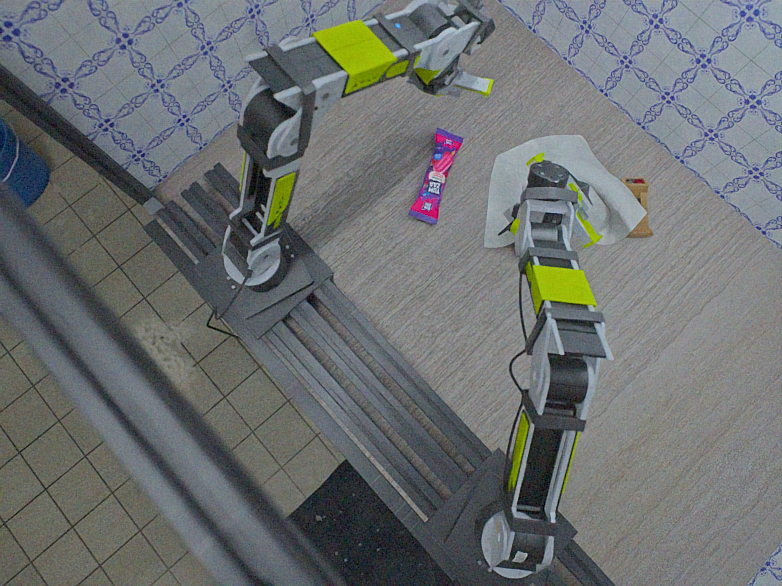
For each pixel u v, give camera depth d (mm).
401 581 1580
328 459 1659
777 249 983
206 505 215
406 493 850
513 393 924
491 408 918
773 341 946
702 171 990
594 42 970
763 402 924
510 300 959
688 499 889
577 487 892
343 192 1001
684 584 861
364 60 558
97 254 1795
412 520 881
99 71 719
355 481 1639
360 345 940
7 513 1621
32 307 228
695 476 897
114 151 853
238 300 893
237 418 1684
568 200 749
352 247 978
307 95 512
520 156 1005
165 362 1719
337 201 997
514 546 678
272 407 1692
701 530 879
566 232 749
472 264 973
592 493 890
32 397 1694
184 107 893
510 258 976
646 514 883
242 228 766
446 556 870
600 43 961
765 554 872
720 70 818
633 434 911
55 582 1581
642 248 982
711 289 966
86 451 1660
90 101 746
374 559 1592
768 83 775
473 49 699
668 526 880
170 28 750
